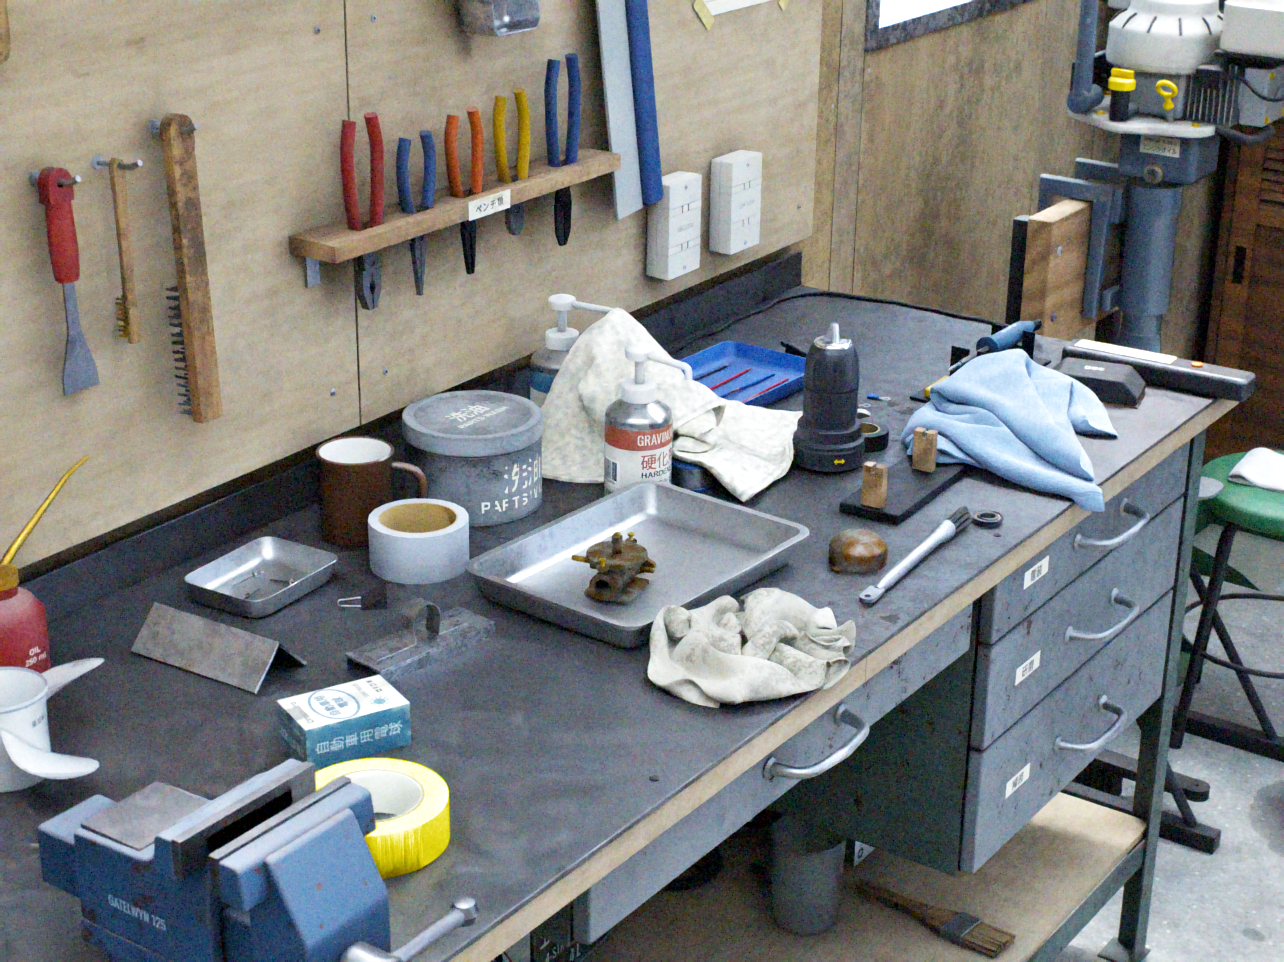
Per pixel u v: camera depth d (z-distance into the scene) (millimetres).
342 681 1970
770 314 2979
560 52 2478
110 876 1489
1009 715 2459
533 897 1657
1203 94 3112
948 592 2164
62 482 1945
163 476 2114
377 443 2270
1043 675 2517
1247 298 4433
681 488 2310
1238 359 4479
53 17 1879
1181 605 2864
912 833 2503
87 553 2116
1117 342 3556
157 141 2009
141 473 2089
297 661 1996
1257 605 4143
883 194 3286
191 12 2007
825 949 2708
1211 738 3651
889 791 2504
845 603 2136
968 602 2214
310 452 2350
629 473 2338
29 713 1767
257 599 2119
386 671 1963
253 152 2114
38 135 1895
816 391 2418
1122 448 2533
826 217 3159
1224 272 4438
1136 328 3299
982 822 2466
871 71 3169
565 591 2146
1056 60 3683
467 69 2350
